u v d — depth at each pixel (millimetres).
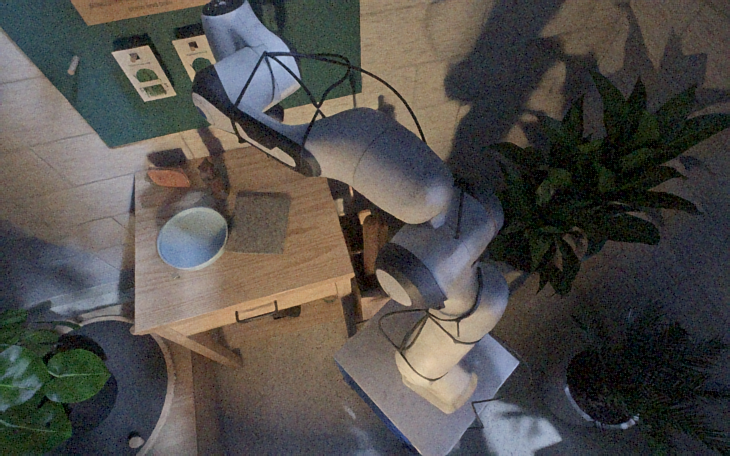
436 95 1406
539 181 1523
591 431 1633
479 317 546
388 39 1146
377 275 538
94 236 1548
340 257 1144
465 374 1013
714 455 1412
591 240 1221
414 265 493
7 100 984
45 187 1262
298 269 1128
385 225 1218
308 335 1846
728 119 1007
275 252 1148
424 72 1295
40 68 926
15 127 1053
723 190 1147
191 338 1270
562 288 1474
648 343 1365
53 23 853
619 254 1615
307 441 1632
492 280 549
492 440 1623
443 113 1502
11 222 1354
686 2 1115
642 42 1277
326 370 1768
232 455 1612
